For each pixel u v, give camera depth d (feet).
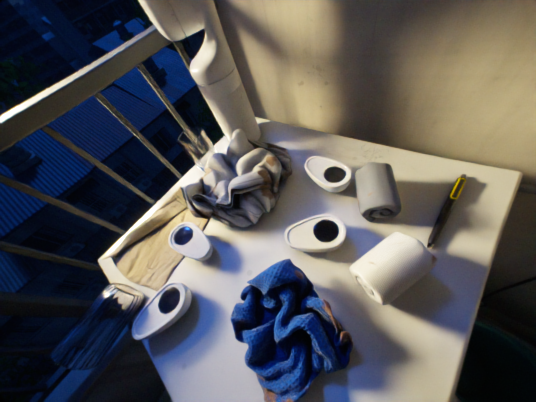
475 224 0.935
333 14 1.204
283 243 1.146
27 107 1.113
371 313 0.857
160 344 1.035
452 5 0.936
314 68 1.517
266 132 1.764
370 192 0.984
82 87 1.223
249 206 1.153
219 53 1.170
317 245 0.983
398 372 0.747
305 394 0.710
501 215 0.929
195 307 1.087
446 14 0.963
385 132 1.566
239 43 1.765
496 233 0.896
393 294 0.754
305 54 1.478
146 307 1.059
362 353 0.798
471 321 0.771
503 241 1.720
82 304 1.769
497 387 2.310
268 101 2.099
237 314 0.905
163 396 3.053
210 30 1.106
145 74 1.471
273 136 1.705
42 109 1.147
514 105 1.062
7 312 1.409
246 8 1.497
